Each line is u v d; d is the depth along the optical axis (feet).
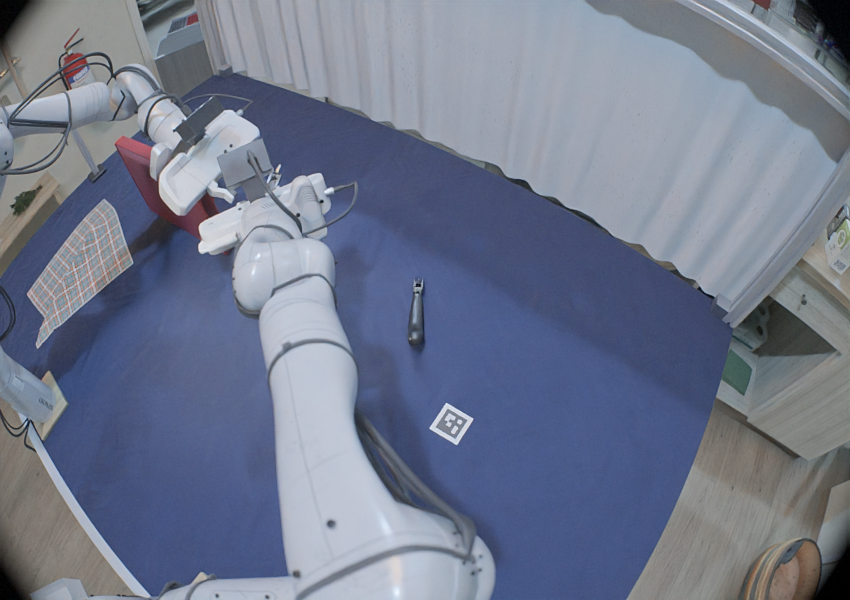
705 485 4.553
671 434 2.452
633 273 3.055
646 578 4.029
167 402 2.546
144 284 2.993
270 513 2.243
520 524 2.230
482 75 2.903
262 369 2.682
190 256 3.115
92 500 2.154
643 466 2.362
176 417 2.500
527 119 2.983
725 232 2.546
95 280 3.011
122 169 3.687
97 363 2.656
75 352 2.690
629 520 2.200
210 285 2.986
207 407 2.545
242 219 1.817
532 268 3.062
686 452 2.384
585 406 2.570
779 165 1.897
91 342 2.738
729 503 4.382
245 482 2.326
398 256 3.102
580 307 2.911
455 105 3.271
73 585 3.468
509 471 2.386
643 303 2.929
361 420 1.138
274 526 2.206
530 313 2.887
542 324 2.848
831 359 3.085
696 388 2.600
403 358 2.732
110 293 2.954
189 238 3.203
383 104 3.701
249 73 4.345
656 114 2.283
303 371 0.999
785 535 3.973
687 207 2.615
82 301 2.911
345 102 3.947
